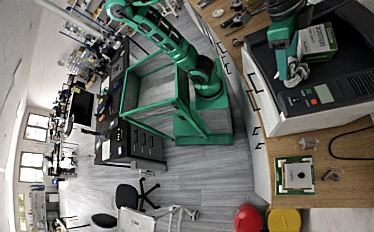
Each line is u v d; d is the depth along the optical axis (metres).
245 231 0.679
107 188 2.654
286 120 0.213
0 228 2.291
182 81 0.585
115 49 1.666
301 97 0.156
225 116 0.644
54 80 4.333
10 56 1.406
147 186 1.881
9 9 0.698
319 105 0.125
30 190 5.627
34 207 5.633
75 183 4.183
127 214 0.847
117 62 1.529
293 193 0.270
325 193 0.183
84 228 3.459
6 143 3.067
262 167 0.540
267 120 0.322
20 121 4.992
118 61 1.513
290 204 0.279
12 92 2.404
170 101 0.575
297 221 0.427
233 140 0.995
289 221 0.469
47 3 0.777
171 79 0.741
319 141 0.207
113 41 1.633
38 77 3.900
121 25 2.173
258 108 0.375
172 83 0.734
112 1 0.201
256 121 0.512
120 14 0.244
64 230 2.699
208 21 0.526
